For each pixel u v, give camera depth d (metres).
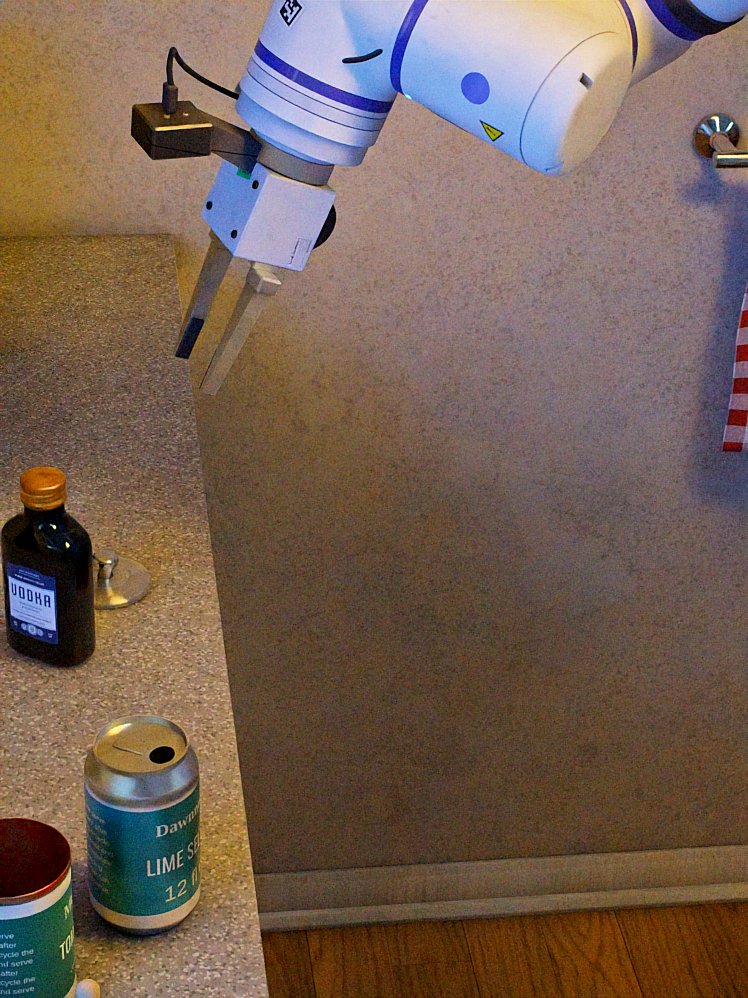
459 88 1.357
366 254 2.204
